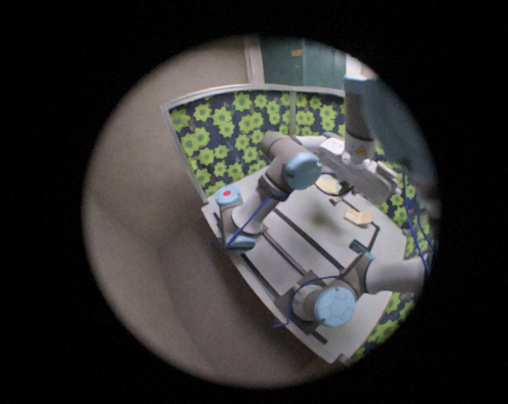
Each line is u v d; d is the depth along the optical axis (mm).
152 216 1019
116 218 672
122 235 693
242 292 947
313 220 557
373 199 190
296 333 269
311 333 246
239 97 443
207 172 625
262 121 614
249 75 700
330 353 181
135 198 783
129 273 551
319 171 196
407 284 76
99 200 452
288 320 276
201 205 1440
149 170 774
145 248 1008
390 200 456
